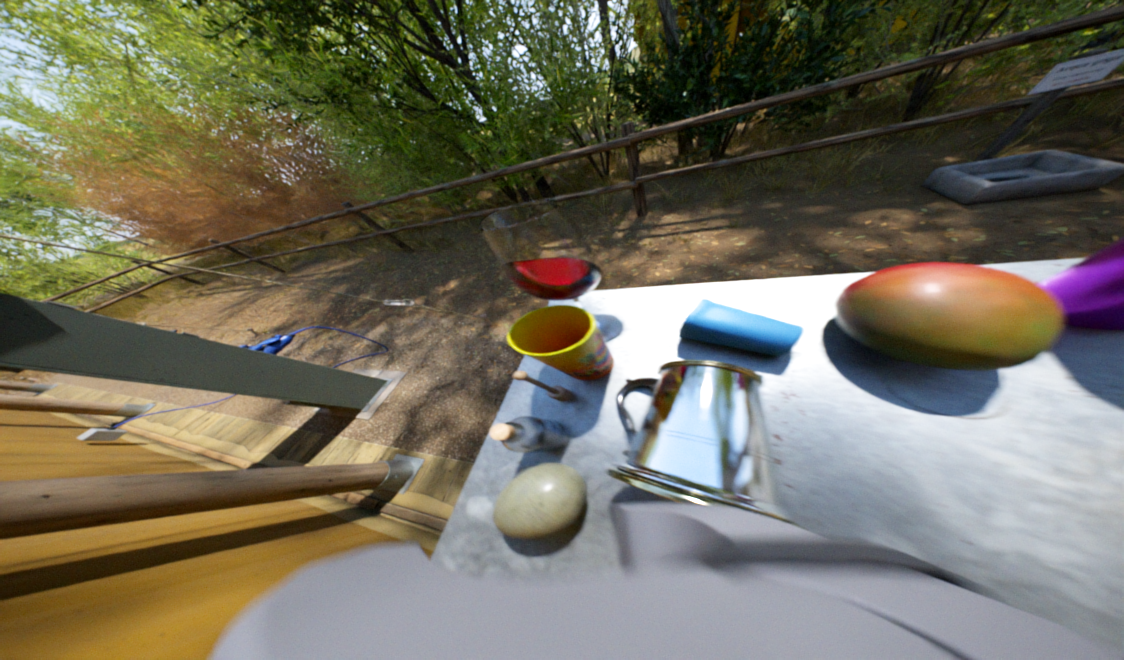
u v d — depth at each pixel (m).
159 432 1.598
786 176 1.920
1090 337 0.212
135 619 0.392
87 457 1.098
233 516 0.740
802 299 0.314
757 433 0.162
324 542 0.675
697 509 0.070
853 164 1.851
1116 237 0.972
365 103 2.114
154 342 0.782
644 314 0.363
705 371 0.199
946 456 0.181
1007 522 0.153
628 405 0.268
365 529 0.775
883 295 0.208
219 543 0.609
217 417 1.565
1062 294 0.214
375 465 0.885
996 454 0.175
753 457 0.149
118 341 0.731
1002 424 0.186
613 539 0.192
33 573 0.450
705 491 0.130
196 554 0.560
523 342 0.251
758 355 0.273
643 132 1.572
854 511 0.172
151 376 0.774
